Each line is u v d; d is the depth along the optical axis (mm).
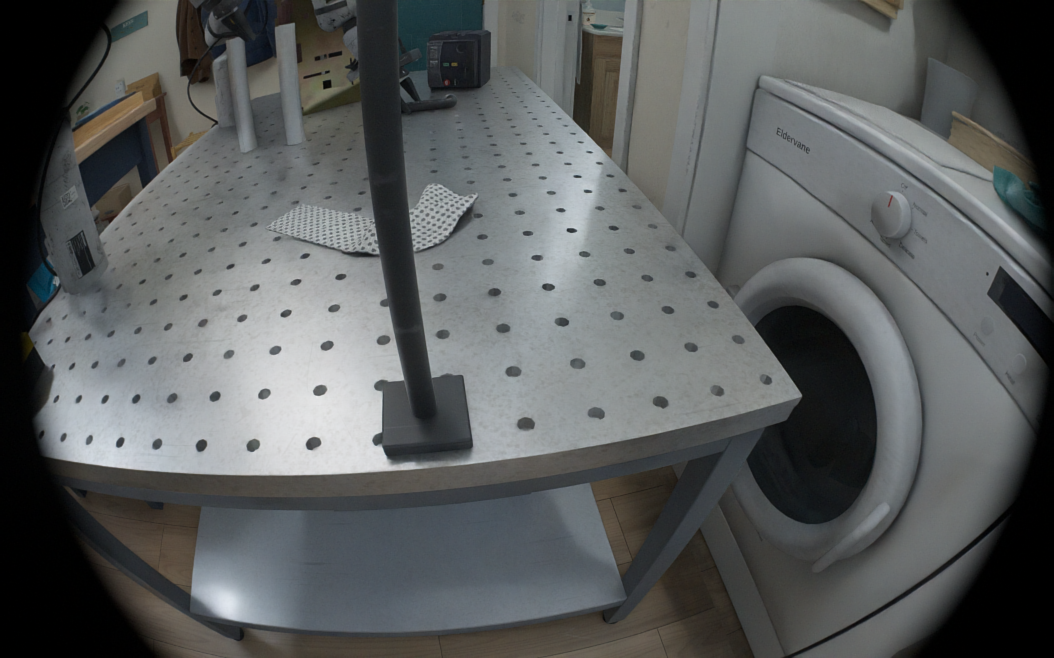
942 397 363
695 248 819
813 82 717
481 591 673
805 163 566
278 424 303
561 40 1529
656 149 846
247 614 557
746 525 781
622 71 894
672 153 759
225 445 280
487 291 440
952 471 334
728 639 757
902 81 734
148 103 895
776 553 677
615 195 619
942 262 355
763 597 698
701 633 778
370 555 705
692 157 708
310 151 760
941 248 354
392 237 222
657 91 798
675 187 768
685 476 466
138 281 435
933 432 373
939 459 358
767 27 574
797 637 572
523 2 1731
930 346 384
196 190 651
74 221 371
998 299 278
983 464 288
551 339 392
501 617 636
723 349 388
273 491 282
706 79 626
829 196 530
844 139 479
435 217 533
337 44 932
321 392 343
